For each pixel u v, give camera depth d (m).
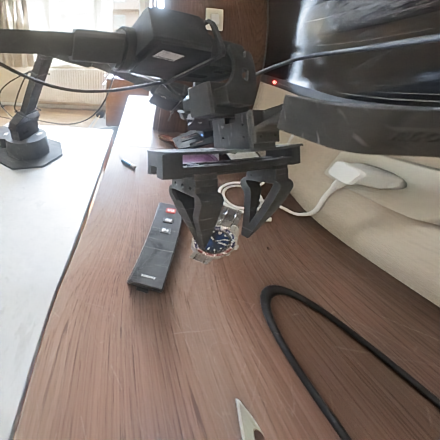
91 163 0.568
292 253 0.204
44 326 0.174
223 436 0.121
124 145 0.583
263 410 0.127
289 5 0.243
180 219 0.286
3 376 0.152
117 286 0.184
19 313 0.179
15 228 0.331
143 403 0.124
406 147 0.053
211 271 0.193
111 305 0.161
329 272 0.188
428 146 0.054
